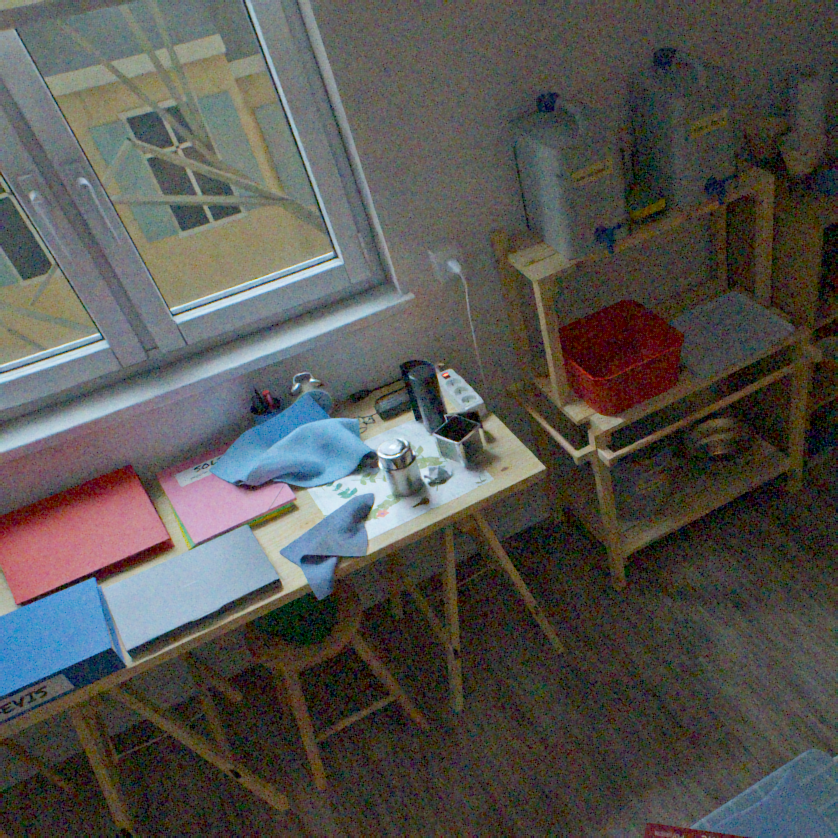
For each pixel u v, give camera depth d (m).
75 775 2.716
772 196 2.607
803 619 2.783
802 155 2.555
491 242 2.530
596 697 2.674
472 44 2.231
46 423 2.232
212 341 2.380
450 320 2.596
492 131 2.366
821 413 3.424
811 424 3.280
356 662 2.874
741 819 1.440
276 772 2.633
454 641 2.521
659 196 2.471
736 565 2.965
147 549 2.206
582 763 2.529
